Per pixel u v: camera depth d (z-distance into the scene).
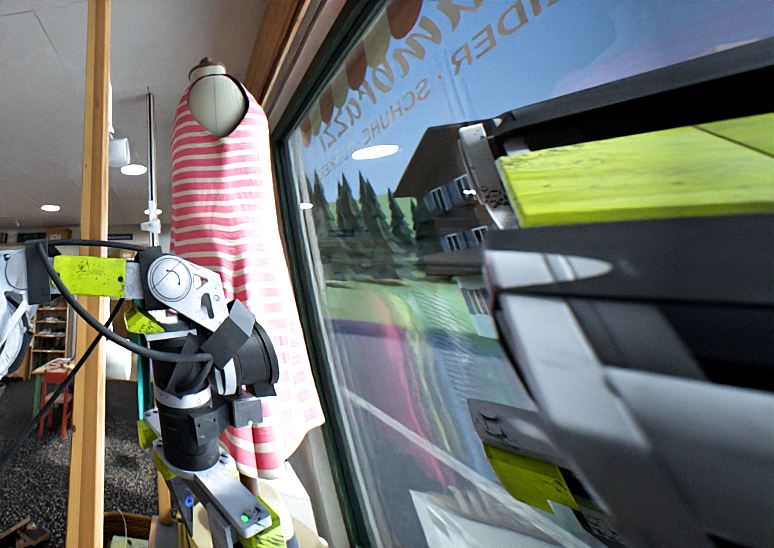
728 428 0.059
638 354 0.073
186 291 0.338
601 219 0.104
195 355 0.304
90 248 0.603
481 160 0.182
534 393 0.067
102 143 0.659
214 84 0.831
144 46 1.638
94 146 0.661
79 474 0.511
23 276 0.337
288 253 1.684
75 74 1.849
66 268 0.347
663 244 0.081
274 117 1.695
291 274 1.663
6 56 1.721
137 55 1.699
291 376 0.675
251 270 0.682
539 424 0.234
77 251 6.097
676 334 0.074
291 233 1.675
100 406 0.538
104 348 0.579
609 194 0.112
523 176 0.137
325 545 1.079
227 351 0.321
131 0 1.391
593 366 0.068
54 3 1.411
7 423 3.681
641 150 0.131
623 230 0.086
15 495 2.483
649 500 0.062
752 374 0.068
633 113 0.159
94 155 0.655
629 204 0.106
